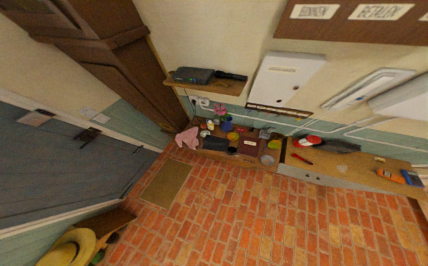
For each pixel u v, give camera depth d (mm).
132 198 1385
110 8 338
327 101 541
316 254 1057
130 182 1357
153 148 1480
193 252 1095
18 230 640
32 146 575
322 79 453
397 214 1202
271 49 406
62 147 680
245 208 1282
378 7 229
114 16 353
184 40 468
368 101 465
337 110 544
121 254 1105
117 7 351
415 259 1017
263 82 477
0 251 618
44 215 729
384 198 1288
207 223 1218
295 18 276
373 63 360
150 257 1087
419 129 538
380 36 264
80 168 814
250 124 970
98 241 843
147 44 504
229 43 428
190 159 1648
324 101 546
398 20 236
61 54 540
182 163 1611
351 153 840
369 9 234
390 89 416
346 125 646
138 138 1189
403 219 1178
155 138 1449
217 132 973
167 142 1763
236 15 348
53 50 516
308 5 252
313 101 566
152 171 1567
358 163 796
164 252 1102
